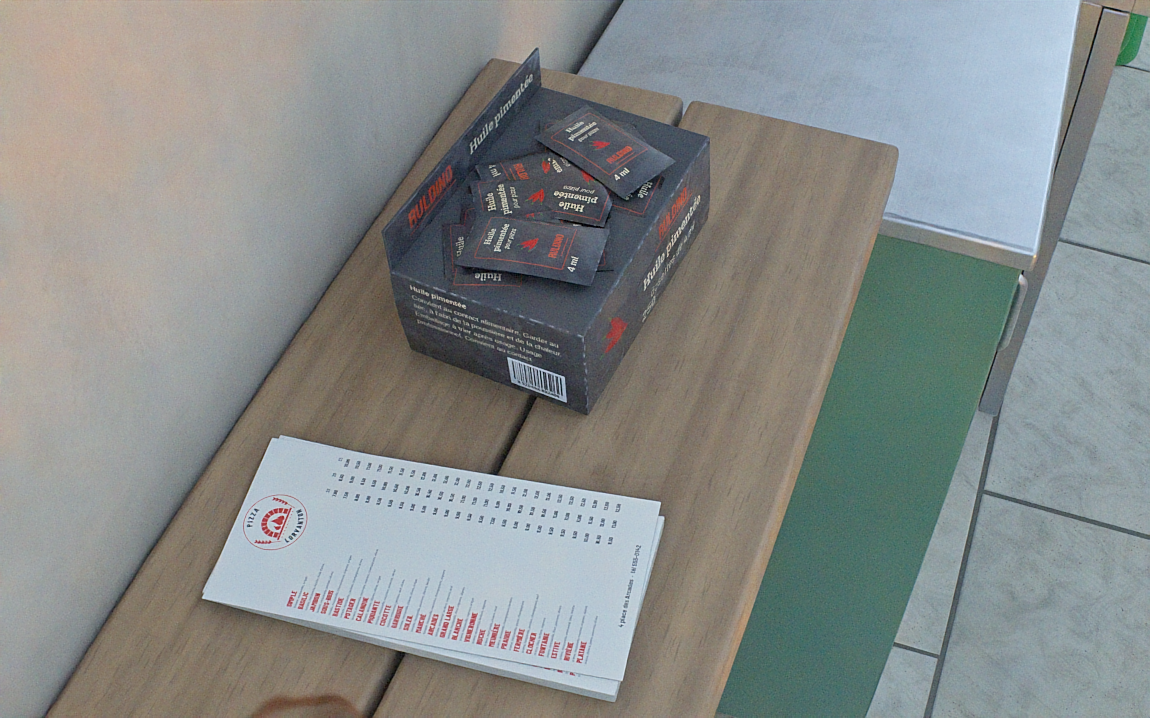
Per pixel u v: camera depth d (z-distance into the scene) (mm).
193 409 644
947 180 929
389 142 783
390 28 742
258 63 617
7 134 460
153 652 585
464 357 683
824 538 1255
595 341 640
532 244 648
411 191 791
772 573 1341
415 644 578
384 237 635
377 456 648
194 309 622
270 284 689
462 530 618
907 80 1009
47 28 465
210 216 614
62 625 574
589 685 563
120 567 613
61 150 493
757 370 690
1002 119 975
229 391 675
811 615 1378
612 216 676
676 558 614
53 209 498
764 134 818
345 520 623
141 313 578
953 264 923
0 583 522
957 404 1036
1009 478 1924
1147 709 1660
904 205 913
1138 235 2262
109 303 552
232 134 613
